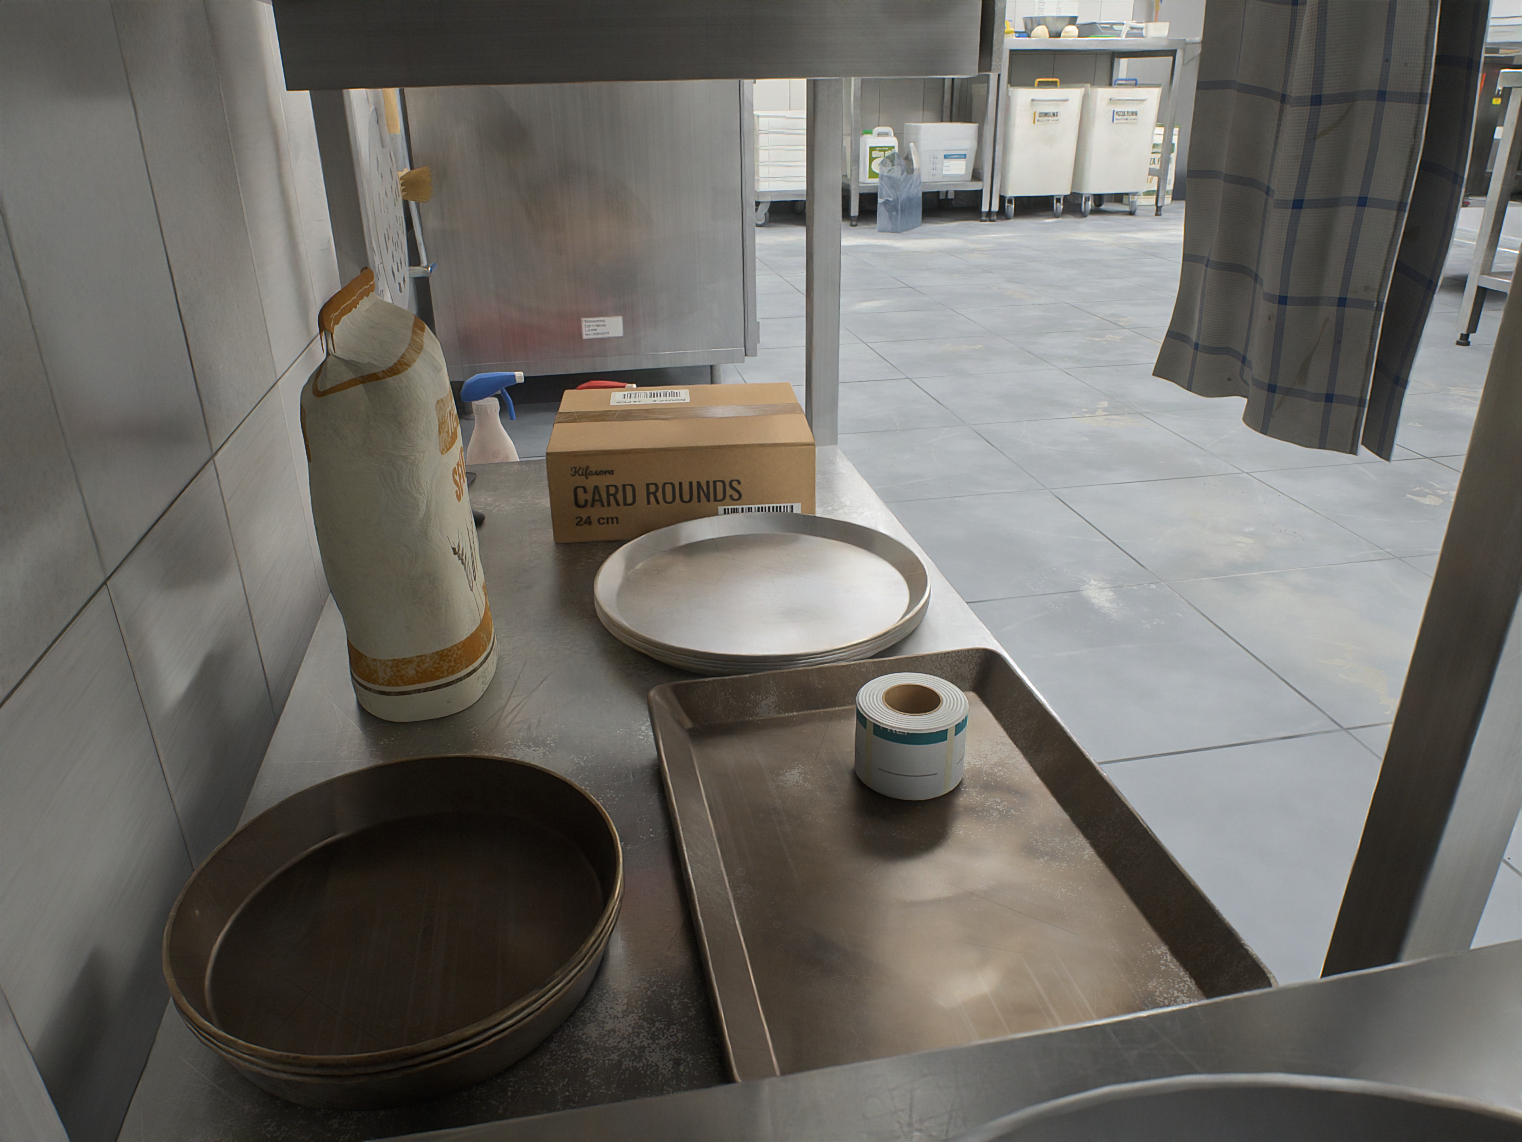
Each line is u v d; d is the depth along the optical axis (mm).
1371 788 1129
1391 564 1643
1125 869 674
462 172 2184
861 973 608
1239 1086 231
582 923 640
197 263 914
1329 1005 283
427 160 2162
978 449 2179
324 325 720
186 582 824
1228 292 679
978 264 4310
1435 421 2315
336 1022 572
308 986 596
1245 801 1115
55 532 620
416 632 844
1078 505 1889
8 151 599
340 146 1246
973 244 4827
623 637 957
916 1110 257
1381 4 528
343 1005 583
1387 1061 266
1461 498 404
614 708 893
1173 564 1657
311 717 886
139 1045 662
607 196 2256
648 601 1037
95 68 729
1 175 589
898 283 3936
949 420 2365
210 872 636
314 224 1386
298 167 1320
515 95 2143
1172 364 749
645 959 636
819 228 1388
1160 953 616
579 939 628
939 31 883
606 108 2184
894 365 2820
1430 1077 261
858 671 877
